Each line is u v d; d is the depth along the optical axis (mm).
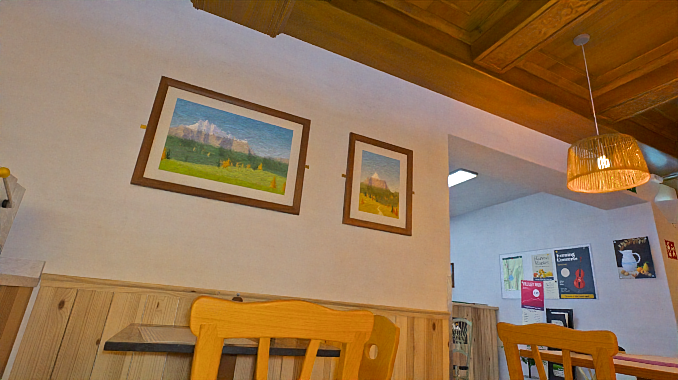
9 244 1459
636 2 2265
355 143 2323
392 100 2576
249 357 1714
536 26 2267
